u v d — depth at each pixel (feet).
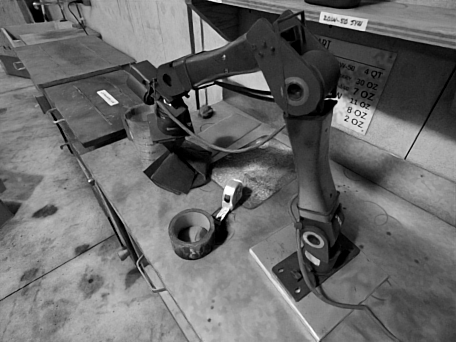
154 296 4.412
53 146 7.751
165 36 4.214
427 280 1.694
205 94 4.028
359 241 1.919
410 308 1.561
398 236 1.953
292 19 1.115
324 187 1.320
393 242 1.913
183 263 1.779
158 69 1.511
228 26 2.798
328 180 1.360
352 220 2.068
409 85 1.868
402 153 2.109
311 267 1.639
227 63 1.190
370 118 2.174
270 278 1.679
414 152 2.037
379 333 1.458
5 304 4.304
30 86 11.123
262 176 2.456
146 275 4.338
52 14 10.140
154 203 2.198
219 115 3.369
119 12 5.202
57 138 8.079
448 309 1.557
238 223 2.041
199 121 3.250
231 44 1.133
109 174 2.479
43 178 6.669
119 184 2.374
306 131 1.143
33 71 4.501
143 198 2.242
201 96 4.145
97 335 3.963
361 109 2.201
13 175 6.753
